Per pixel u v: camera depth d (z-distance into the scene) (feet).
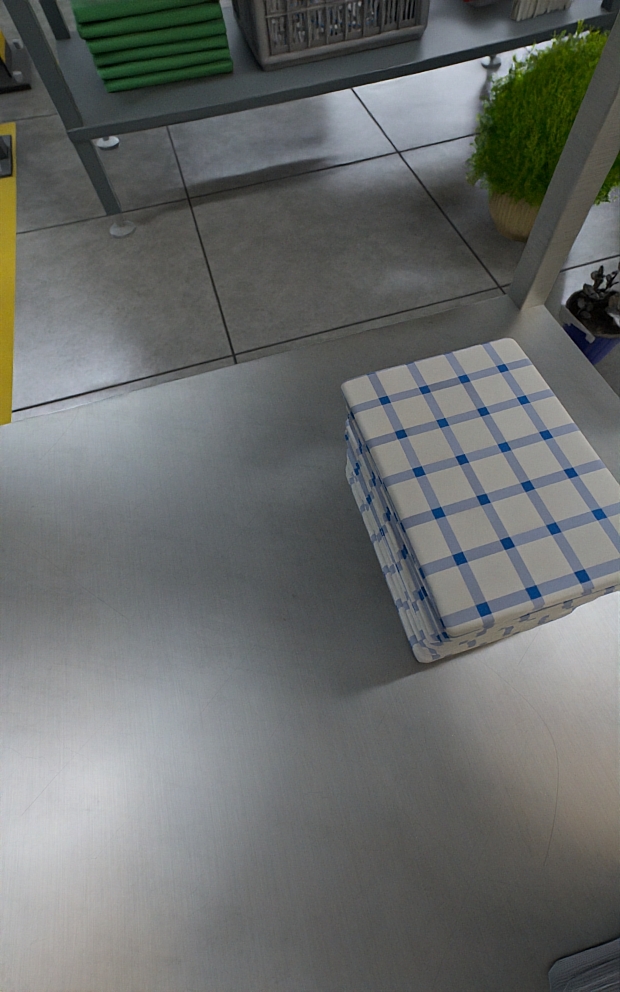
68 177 4.159
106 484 1.736
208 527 1.630
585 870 1.141
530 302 2.055
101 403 1.931
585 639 1.391
